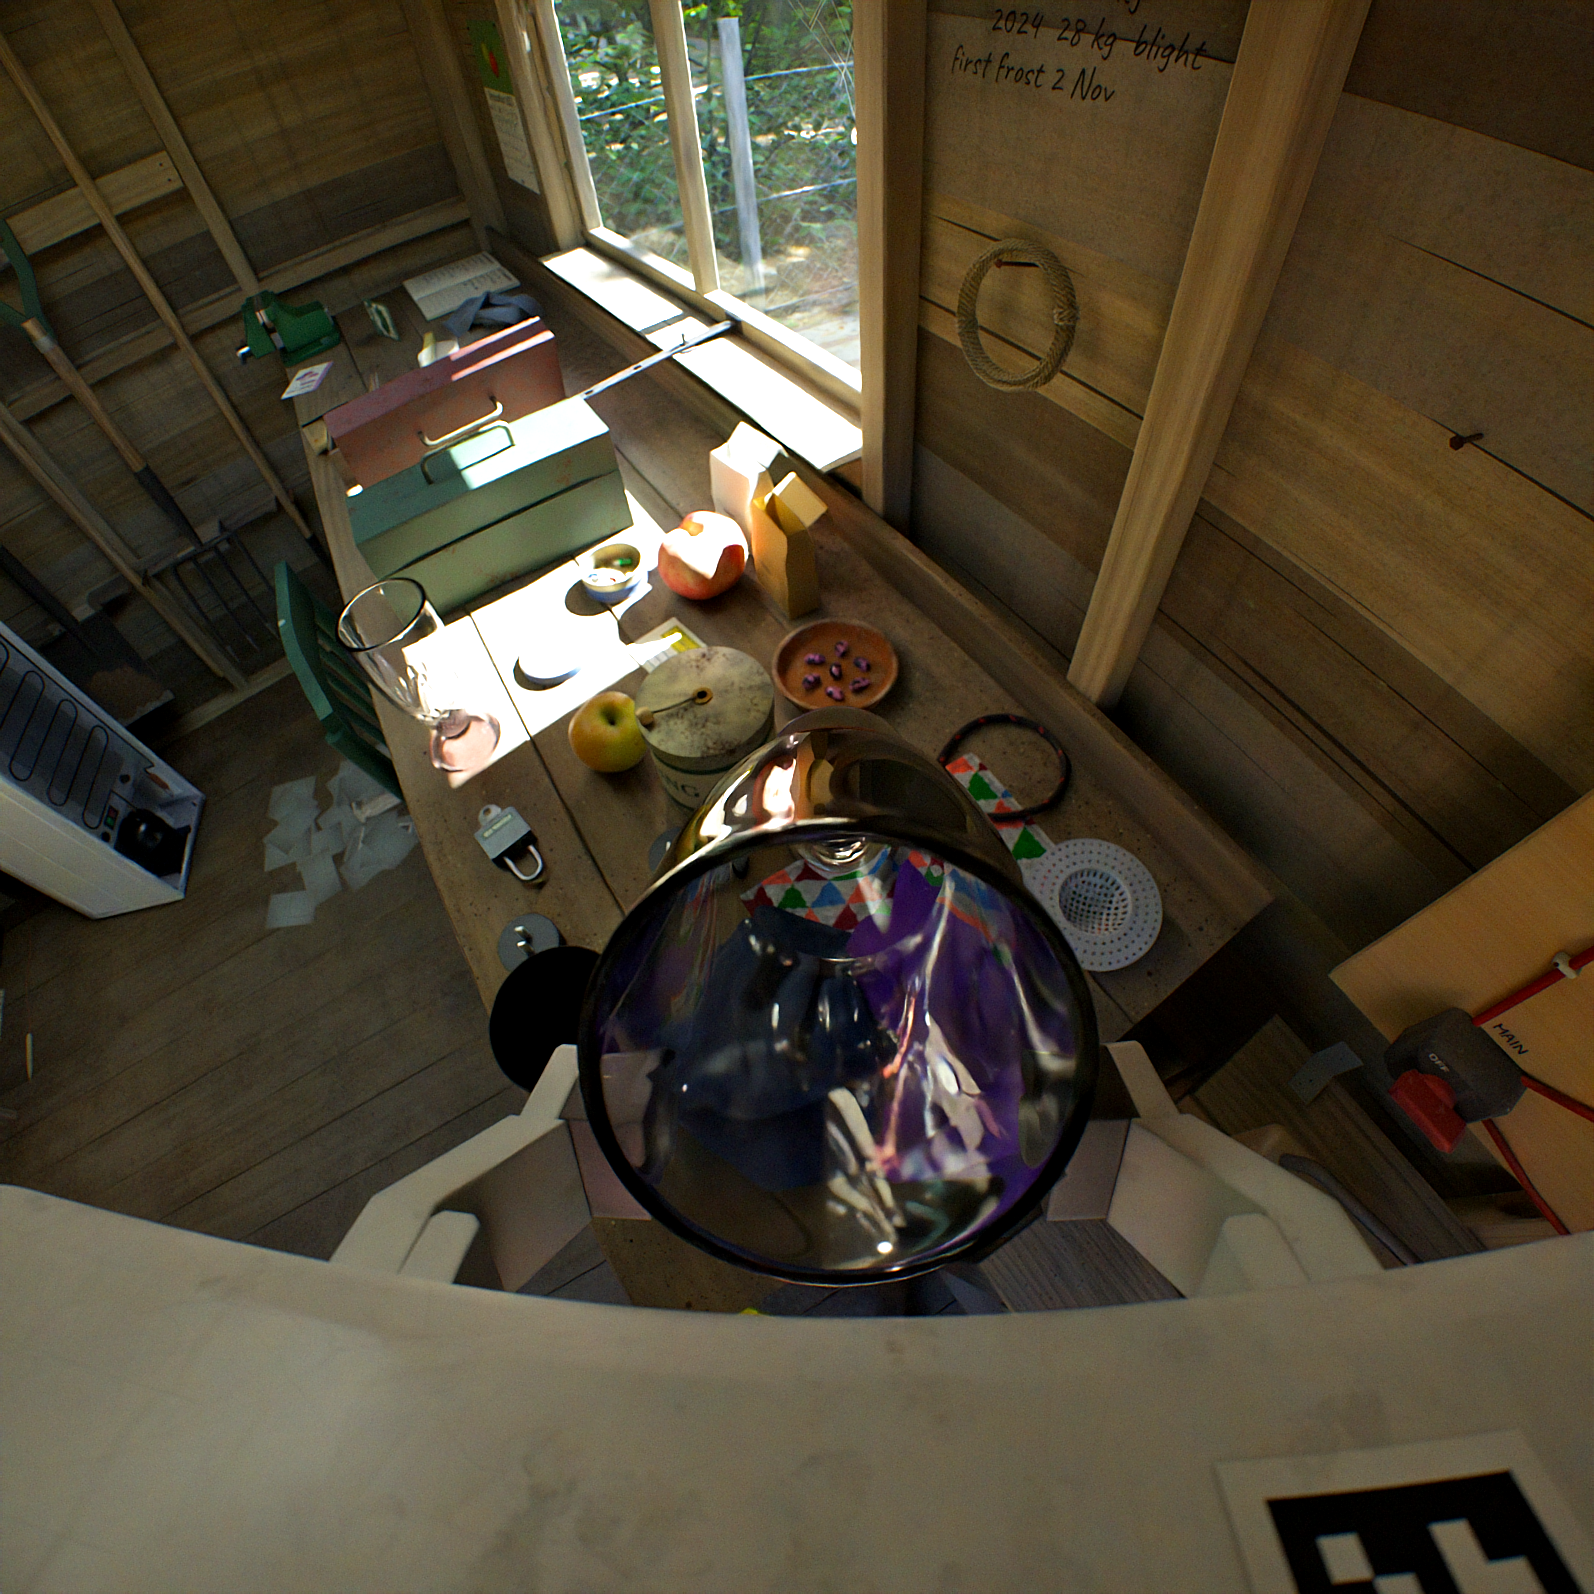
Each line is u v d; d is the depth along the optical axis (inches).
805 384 32.68
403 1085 52.77
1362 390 12.85
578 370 44.09
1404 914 18.02
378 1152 49.91
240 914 61.68
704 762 22.04
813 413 30.91
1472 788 14.73
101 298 45.56
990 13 14.52
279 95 43.56
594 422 30.51
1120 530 19.28
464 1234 2.59
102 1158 49.25
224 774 71.06
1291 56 9.39
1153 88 12.70
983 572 28.54
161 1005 56.86
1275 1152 16.71
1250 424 15.58
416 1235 2.56
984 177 17.78
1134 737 25.55
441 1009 56.13
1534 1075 13.98
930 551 31.03
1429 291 10.72
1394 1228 18.37
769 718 22.68
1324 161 10.95
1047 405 20.99
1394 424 12.64
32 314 40.63
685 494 35.49
